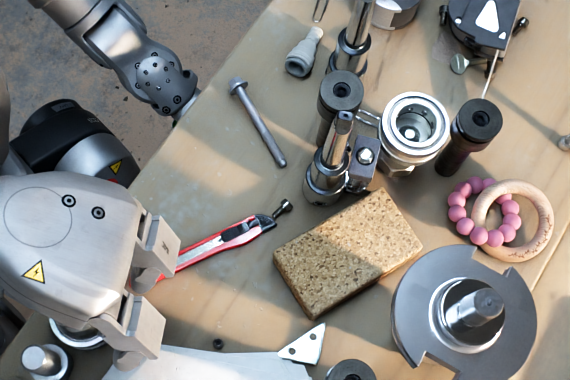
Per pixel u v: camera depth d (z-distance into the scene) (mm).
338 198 666
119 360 484
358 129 693
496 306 474
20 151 795
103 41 698
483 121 587
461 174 684
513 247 666
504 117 703
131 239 452
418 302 524
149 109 1597
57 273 419
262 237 658
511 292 529
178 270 642
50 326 627
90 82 1610
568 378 678
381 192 645
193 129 686
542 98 711
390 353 633
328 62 679
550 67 721
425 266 532
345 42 632
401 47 721
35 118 835
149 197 665
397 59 717
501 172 686
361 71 671
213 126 688
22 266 413
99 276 429
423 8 735
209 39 1653
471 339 502
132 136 1577
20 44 1630
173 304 637
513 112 705
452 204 655
